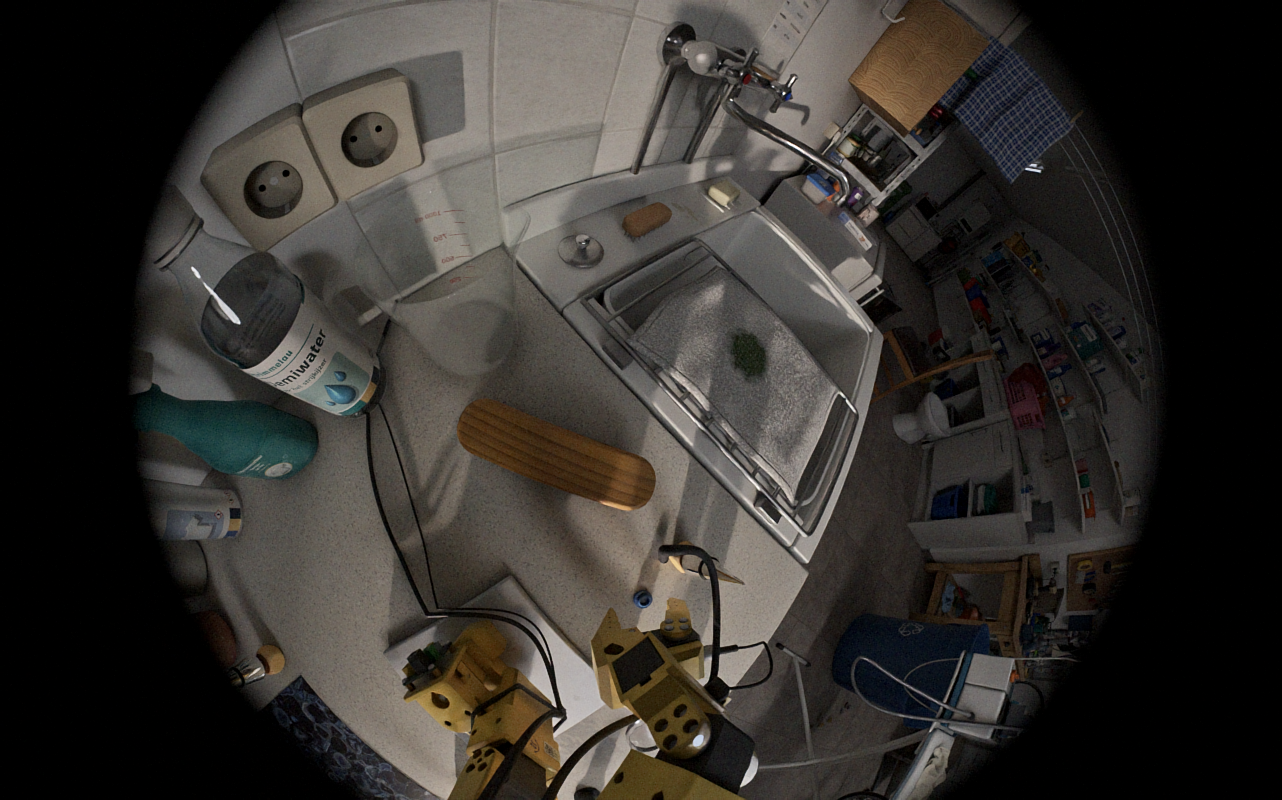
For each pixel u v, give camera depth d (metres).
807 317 0.659
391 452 0.203
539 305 0.313
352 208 0.142
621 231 0.404
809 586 1.154
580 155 0.301
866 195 2.459
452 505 0.208
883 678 0.667
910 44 0.318
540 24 0.126
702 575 0.197
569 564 0.222
